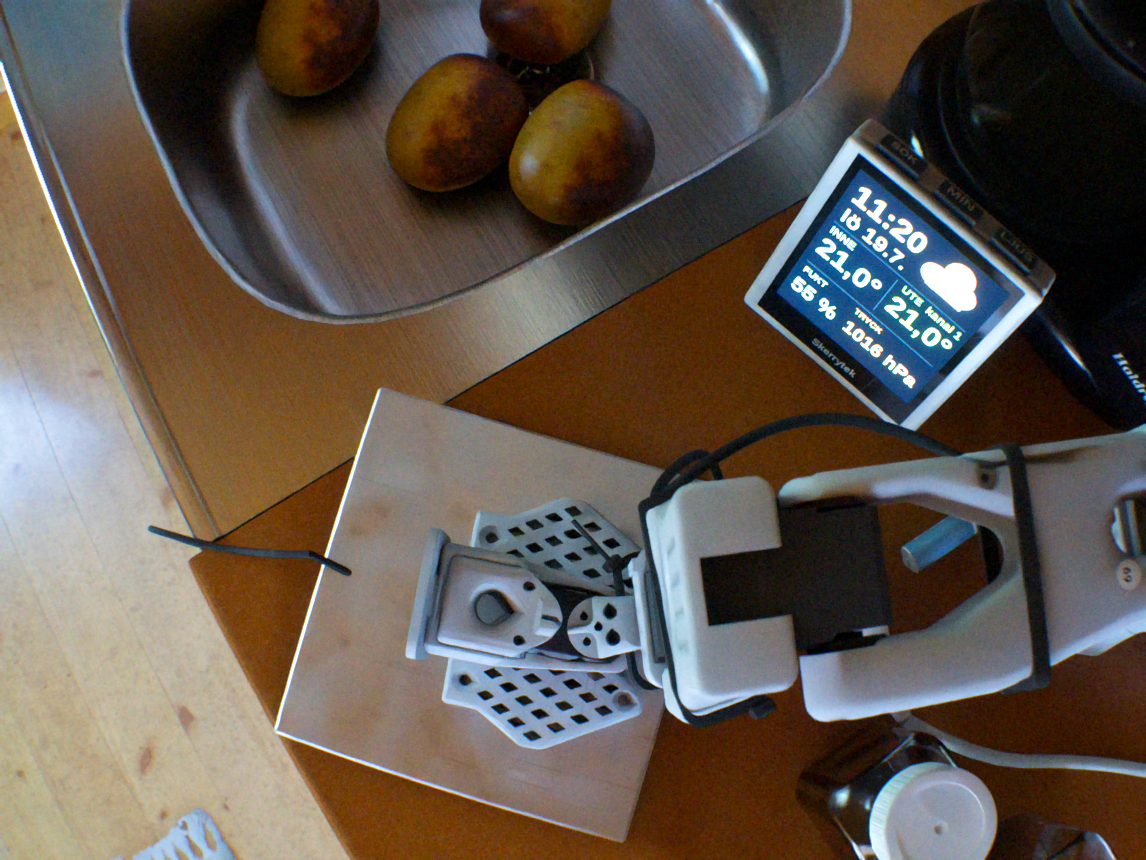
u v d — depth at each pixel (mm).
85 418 1434
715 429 526
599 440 524
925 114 518
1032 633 255
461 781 479
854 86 564
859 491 261
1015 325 435
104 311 529
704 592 256
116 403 1439
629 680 489
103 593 1388
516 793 478
